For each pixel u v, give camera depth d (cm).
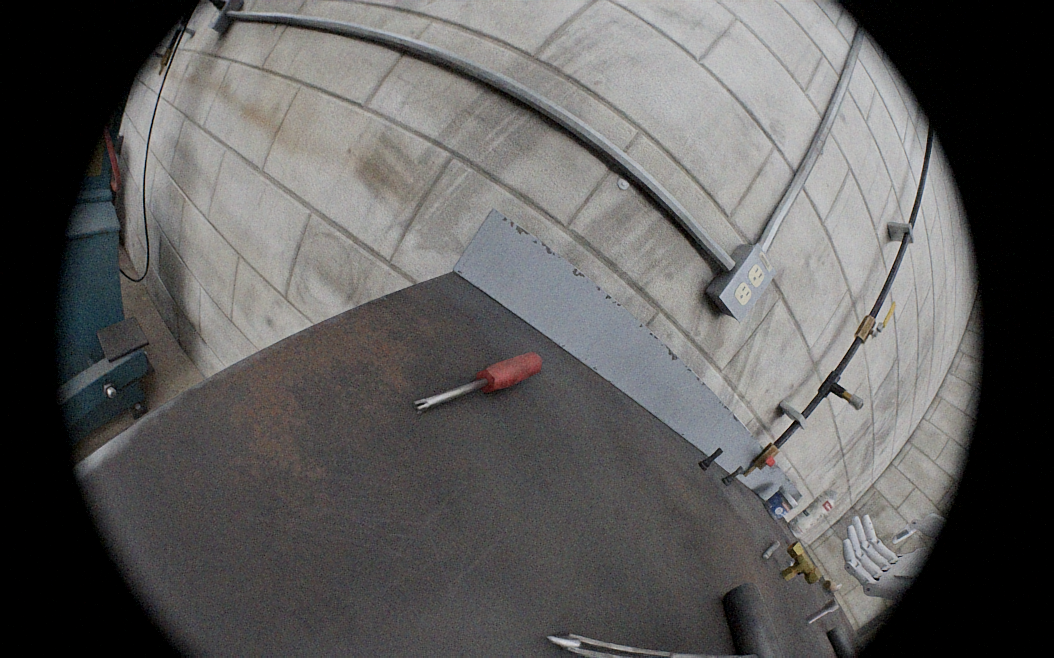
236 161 31.1
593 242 36.0
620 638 6.2
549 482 12.8
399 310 17.4
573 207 34.4
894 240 23.7
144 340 24.6
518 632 5.4
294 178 33.5
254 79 24.0
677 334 39.9
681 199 32.3
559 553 9.1
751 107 24.2
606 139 28.6
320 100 28.1
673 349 40.9
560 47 25.0
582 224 35.2
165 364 43.7
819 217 28.9
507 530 8.9
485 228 31.5
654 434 31.6
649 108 27.7
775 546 21.6
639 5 19.7
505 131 31.0
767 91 22.1
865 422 44.9
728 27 18.3
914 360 34.0
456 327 21.1
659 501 17.6
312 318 43.1
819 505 39.5
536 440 15.4
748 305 32.3
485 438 12.9
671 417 39.8
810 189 27.2
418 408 11.2
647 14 20.4
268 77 24.5
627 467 19.4
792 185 26.8
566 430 18.6
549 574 8.0
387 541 6.0
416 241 37.4
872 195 23.0
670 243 34.9
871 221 25.5
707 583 11.1
